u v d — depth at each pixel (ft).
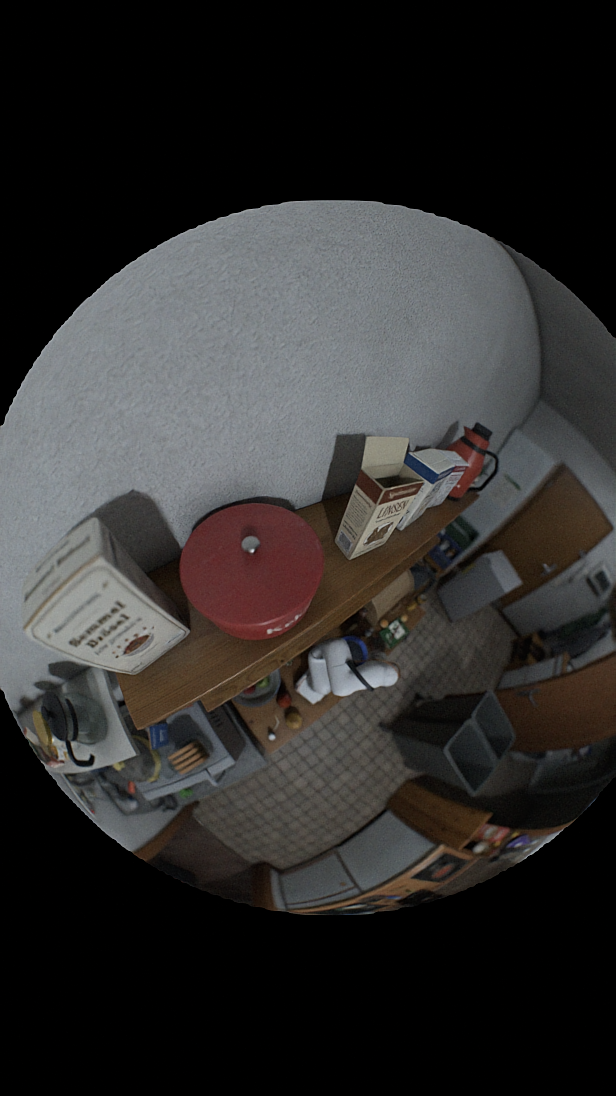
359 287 0.368
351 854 1.712
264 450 0.801
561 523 4.820
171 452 0.538
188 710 1.541
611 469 2.465
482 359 1.045
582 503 3.889
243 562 0.681
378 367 0.759
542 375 2.156
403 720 4.682
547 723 2.467
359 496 0.858
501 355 1.092
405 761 4.101
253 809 2.703
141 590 0.408
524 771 3.590
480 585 6.047
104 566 0.281
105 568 0.284
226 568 0.653
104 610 0.316
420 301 0.478
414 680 5.790
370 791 3.557
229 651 0.722
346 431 1.010
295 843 2.162
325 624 1.840
